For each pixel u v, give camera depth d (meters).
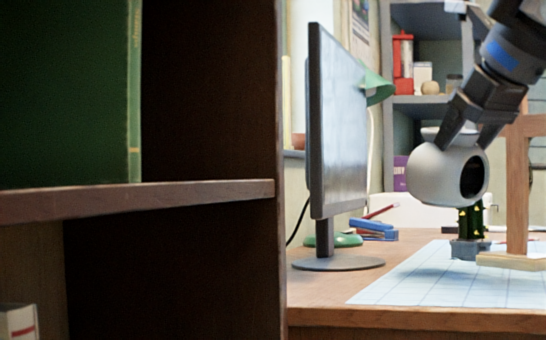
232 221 0.728
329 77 0.992
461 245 1.207
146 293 0.766
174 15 0.709
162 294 0.761
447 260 1.214
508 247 1.126
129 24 0.480
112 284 0.776
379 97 1.473
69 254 0.785
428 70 2.762
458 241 1.217
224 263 0.737
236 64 0.700
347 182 1.150
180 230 0.744
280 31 0.694
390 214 2.205
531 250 1.386
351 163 1.186
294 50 2.026
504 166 3.420
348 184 1.159
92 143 0.502
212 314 0.750
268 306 0.732
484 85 0.902
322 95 0.948
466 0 0.945
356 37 2.244
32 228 0.727
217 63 0.705
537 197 3.403
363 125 1.317
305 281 1.006
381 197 2.204
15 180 0.525
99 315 0.786
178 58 0.715
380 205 2.209
